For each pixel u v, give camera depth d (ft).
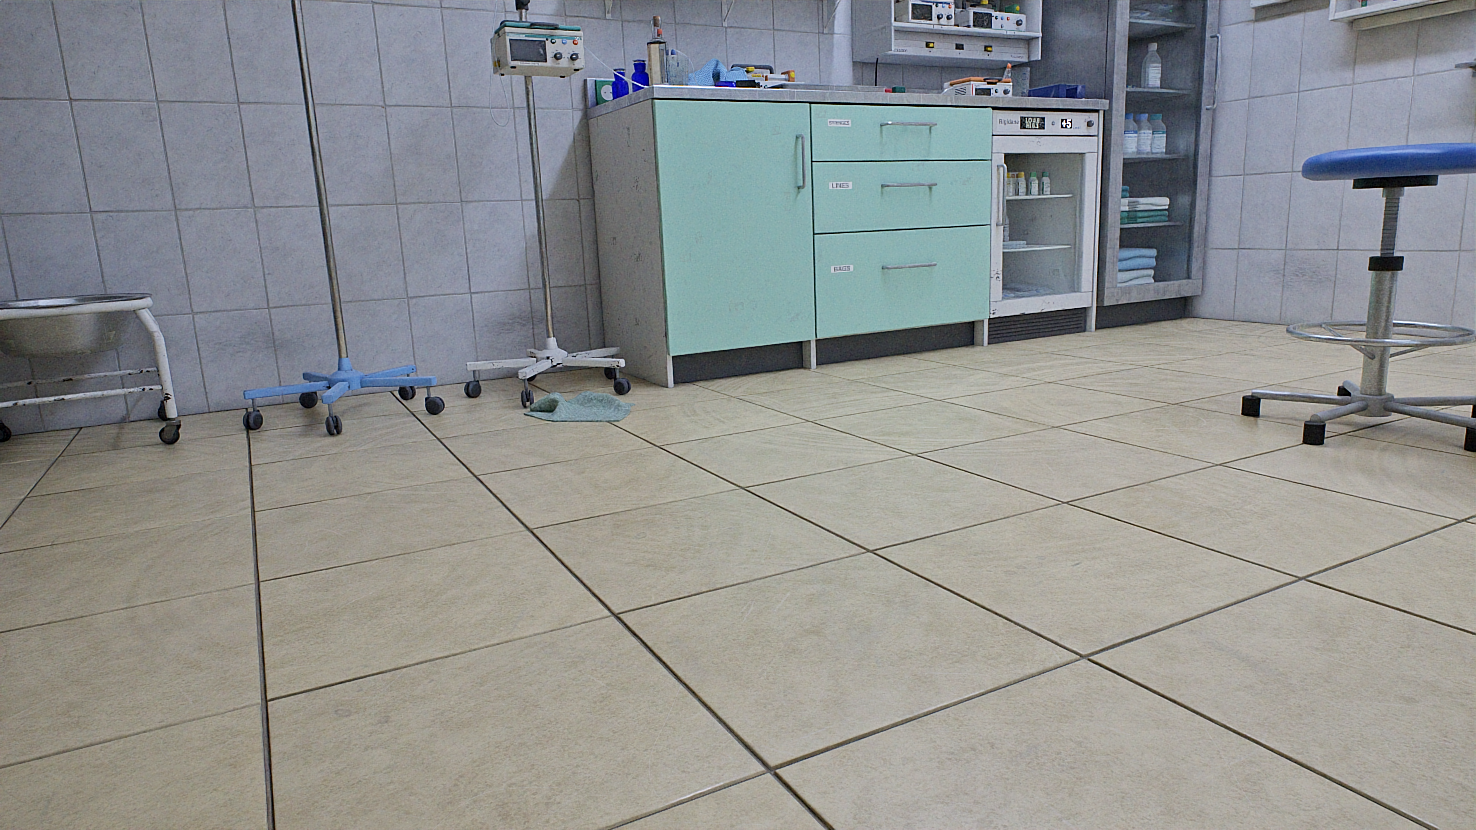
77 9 8.197
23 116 8.141
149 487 6.487
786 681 3.418
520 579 4.515
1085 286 12.133
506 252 10.340
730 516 5.337
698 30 10.985
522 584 4.451
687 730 3.119
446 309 10.132
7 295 8.294
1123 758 2.860
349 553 4.979
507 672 3.577
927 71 12.651
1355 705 3.103
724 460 6.576
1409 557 4.333
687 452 6.846
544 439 7.449
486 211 10.163
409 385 8.575
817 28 11.737
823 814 2.652
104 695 3.527
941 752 2.931
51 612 4.345
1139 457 6.213
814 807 2.685
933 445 6.752
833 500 5.556
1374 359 6.638
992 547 4.680
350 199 9.496
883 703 3.237
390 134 9.574
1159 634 3.670
